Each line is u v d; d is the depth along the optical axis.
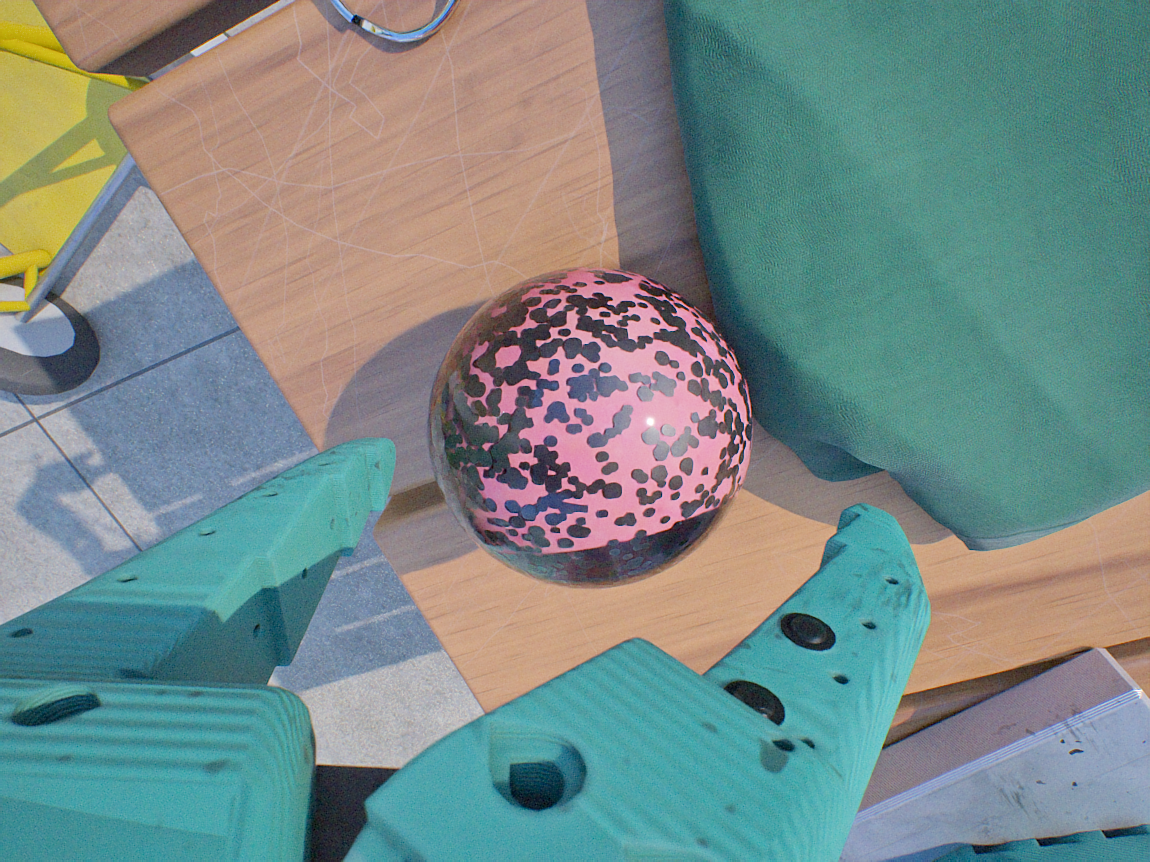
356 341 0.150
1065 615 0.169
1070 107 0.113
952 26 0.108
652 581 0.173
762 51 0.106
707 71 0.109
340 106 0.130
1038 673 0.181
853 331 0.115
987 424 0.117
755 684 0.059
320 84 0.129
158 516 1.113
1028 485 0.124
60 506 1.118
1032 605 0.168
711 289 0.127
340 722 1.290
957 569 0.165
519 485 0.102
